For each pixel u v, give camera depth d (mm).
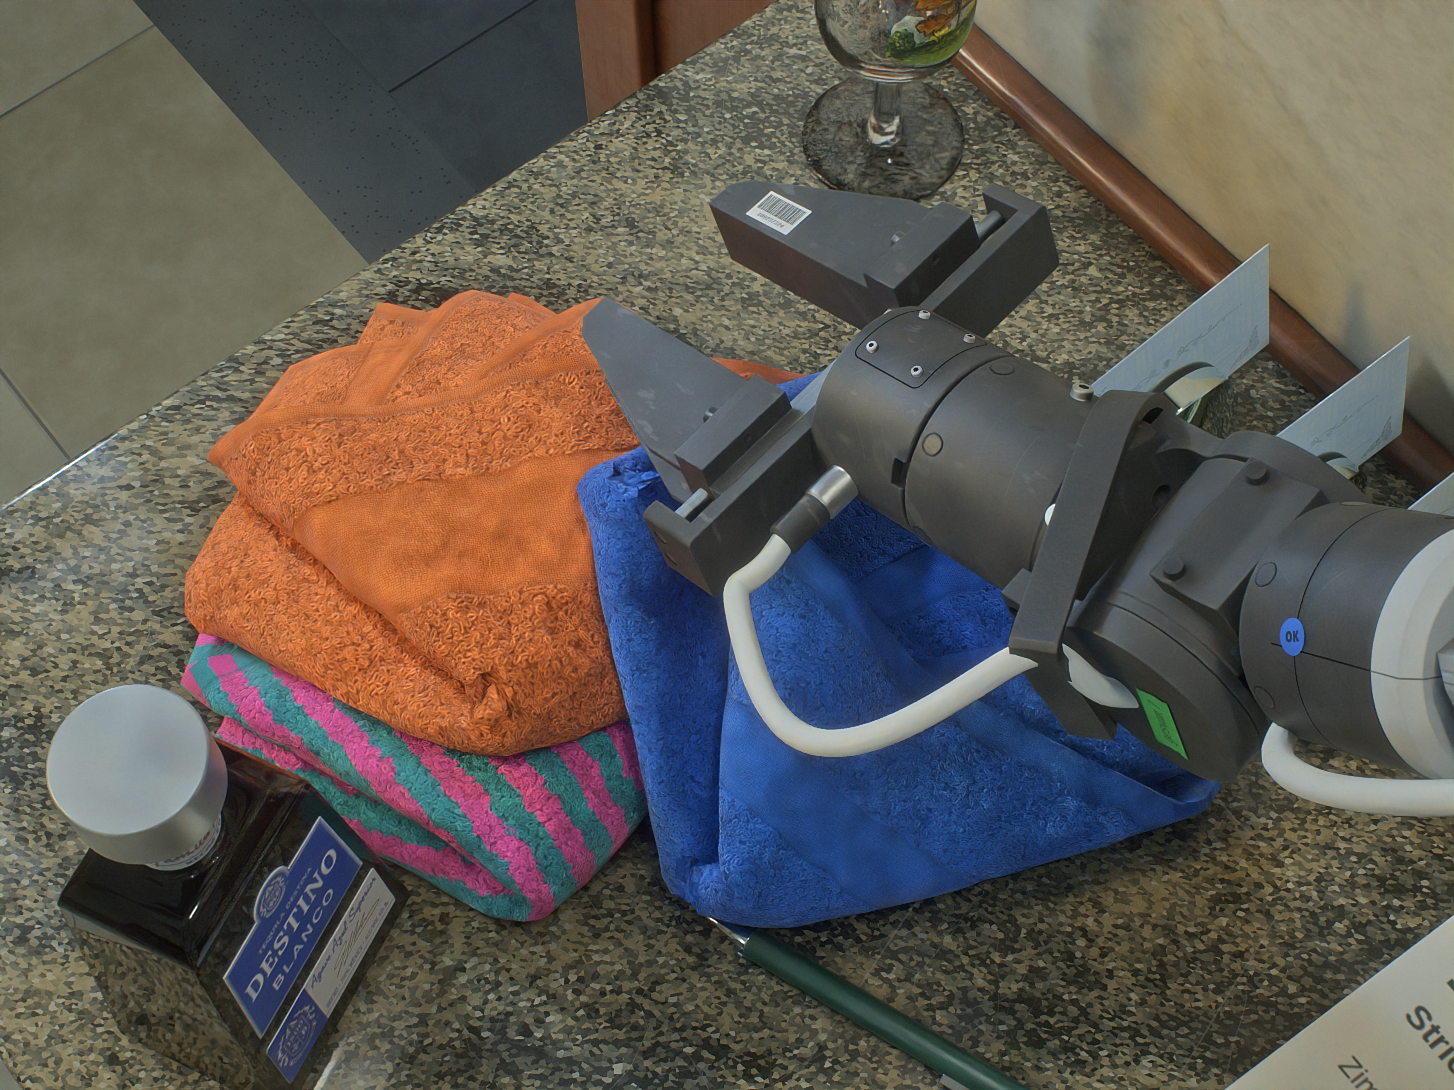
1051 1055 683
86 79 1993
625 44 1118
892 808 678
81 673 745
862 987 693
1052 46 821
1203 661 528
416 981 696
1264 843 712
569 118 1966
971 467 582
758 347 799
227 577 715
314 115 1971
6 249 1911
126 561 764
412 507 689
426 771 684
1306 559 500
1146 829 697
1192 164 792
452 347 752
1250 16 715
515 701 665
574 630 680
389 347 768
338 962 665
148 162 1951
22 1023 692
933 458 590
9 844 718
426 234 823
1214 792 709
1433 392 756
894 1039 679
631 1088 680
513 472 698
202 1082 683
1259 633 507
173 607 756
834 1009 686
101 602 757
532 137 1957
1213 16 731
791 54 859
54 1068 685
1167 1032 685
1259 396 787
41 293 1890
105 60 2002
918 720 546
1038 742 690
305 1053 667
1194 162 790
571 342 742
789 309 806
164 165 1949
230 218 1923
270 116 1971
